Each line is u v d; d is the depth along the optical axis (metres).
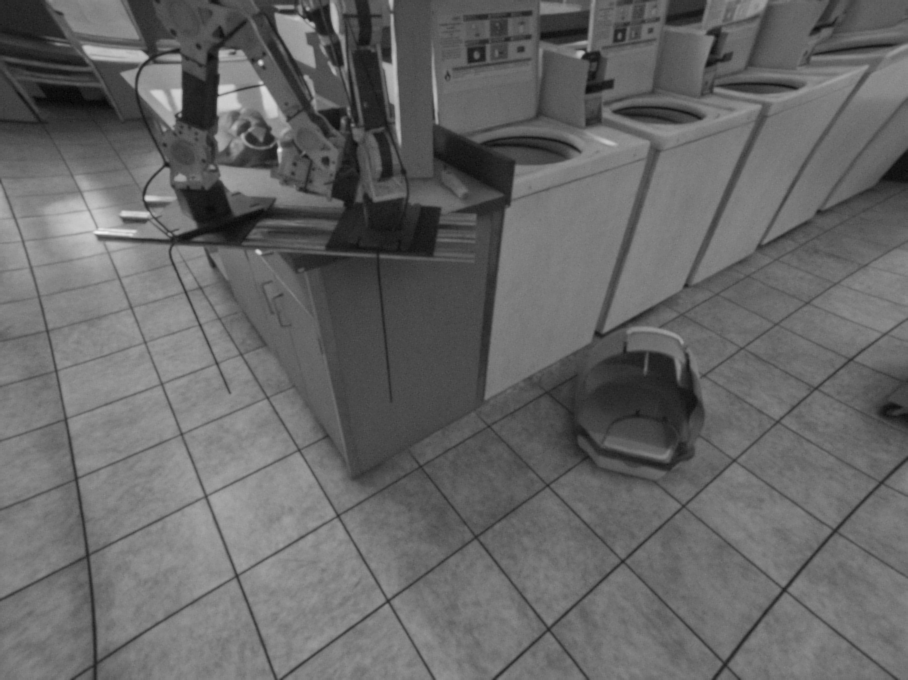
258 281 1.596
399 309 1.299
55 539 1.465
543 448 1.751
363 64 0.792
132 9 4.425
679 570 1.430
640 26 1.911
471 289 1.439
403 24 1.082
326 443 1.743
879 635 1.349
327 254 1.025
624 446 1.663
